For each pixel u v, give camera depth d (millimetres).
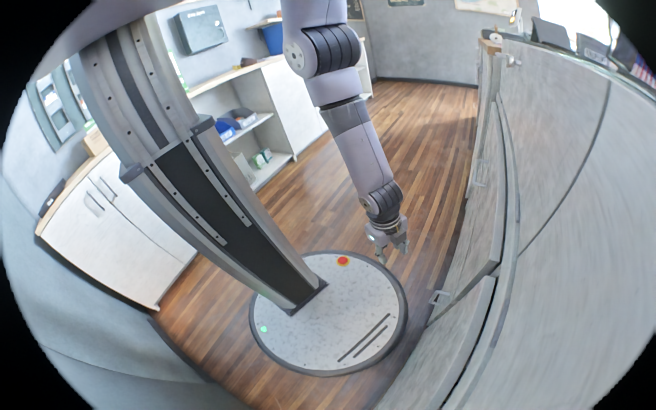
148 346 571
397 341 570
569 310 76
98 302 537
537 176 212
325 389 637
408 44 2548
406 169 1509
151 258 904
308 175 1626
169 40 782
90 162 534
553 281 113
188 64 1000
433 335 429
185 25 749
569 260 101
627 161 50
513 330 136
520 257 205
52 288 272
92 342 274
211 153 295
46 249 378
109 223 673
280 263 525
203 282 1090
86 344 237
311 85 293
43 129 334
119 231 726
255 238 434
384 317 628
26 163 283
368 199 416
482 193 572
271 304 712
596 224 79
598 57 144
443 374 180
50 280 288
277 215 1384
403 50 2668
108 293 707
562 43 206
